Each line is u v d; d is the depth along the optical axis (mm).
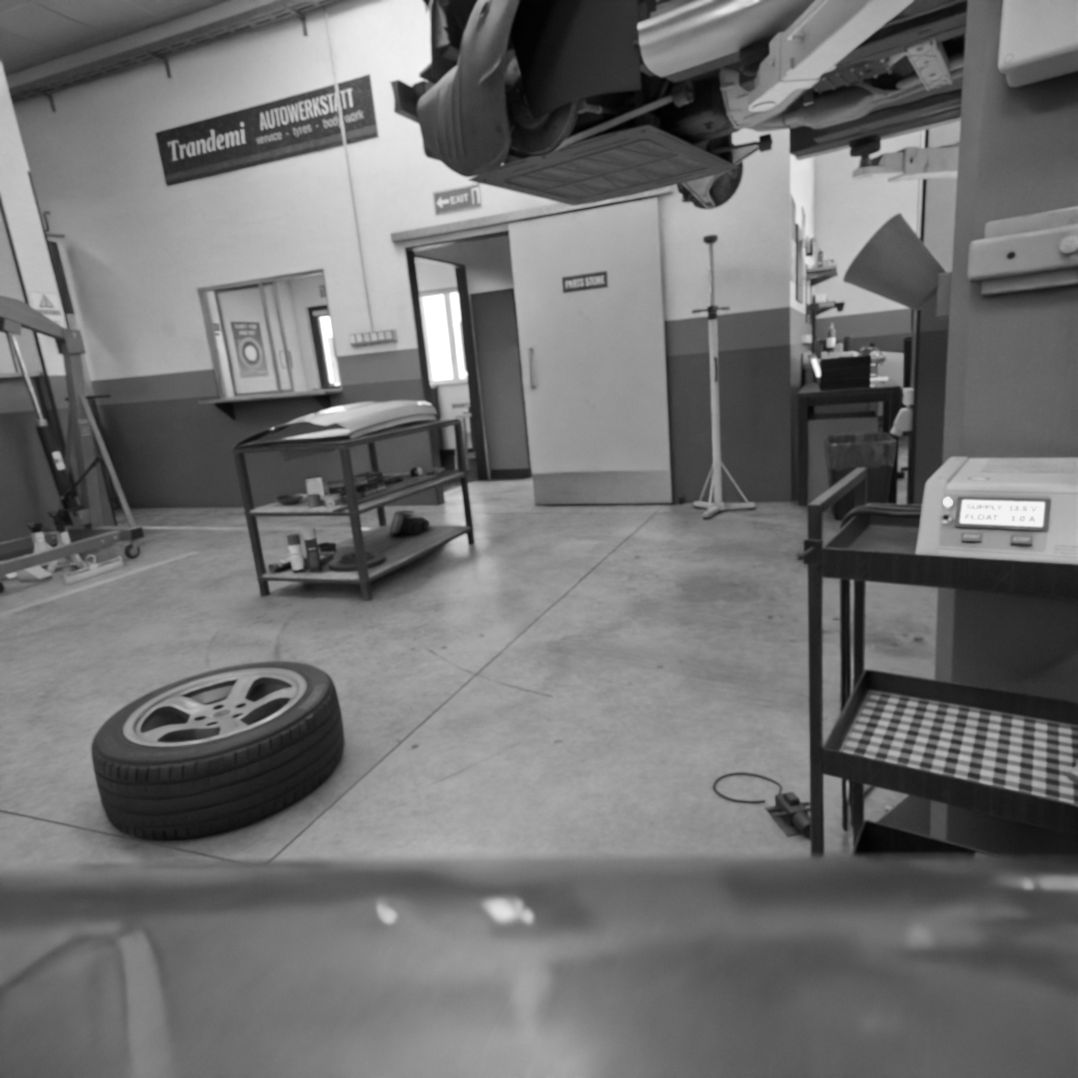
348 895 144
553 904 127
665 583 3483
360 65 5431
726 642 2717
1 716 2662
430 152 2852
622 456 5359
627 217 4932
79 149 6614
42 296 5318
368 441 3609
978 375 1132
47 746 2391
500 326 6901
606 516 5101
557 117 2304
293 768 1888
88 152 6584
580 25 2146
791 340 4866
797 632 2753
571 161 2804
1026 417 1111
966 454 1166
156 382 6974
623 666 2585
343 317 6021
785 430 4934
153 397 7037
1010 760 1029
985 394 1133
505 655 2781
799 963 101
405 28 5238
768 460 5024
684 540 4253
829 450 4280
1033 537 857
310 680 2141
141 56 5975
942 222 3926
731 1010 93
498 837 1707
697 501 5123
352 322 6001
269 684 2236
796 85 1888
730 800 1768
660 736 2090
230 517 6454
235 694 2152
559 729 2181
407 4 5192
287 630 3301
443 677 2631
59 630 3617
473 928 122
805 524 4373
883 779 994
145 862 1745
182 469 7132
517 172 2907
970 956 97
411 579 3949
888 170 3091
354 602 3629
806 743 1989
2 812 2027
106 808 1860
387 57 5339
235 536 5578
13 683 2972
